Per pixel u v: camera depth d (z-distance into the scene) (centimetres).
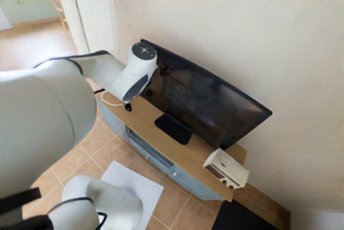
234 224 95.3
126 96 32.2
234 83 66.6
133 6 69.9
